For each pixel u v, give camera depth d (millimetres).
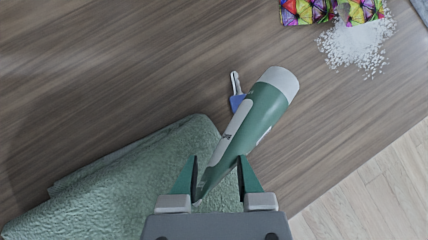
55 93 248
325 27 302
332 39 304
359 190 1310
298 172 303
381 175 1332
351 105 313
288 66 295
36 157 247
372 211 1331
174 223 113
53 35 246
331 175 312
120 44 258
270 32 289
